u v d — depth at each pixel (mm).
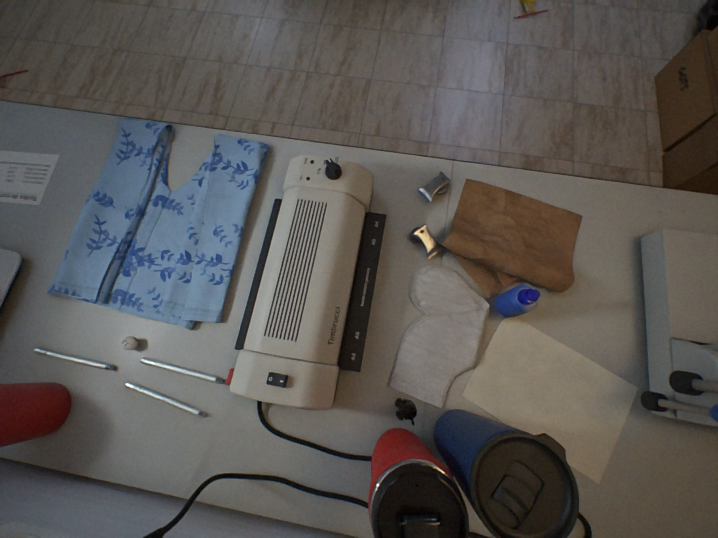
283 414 466
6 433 393
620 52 1747
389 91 1722
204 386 480
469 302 494
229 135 599
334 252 441
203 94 1754
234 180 562
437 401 461
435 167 568
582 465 437
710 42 1420
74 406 478
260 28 1870
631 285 502
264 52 1821
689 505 422
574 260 515
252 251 536
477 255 475
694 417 386
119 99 1761
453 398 466
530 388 465
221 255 521
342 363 454
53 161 595
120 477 451
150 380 485
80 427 470
